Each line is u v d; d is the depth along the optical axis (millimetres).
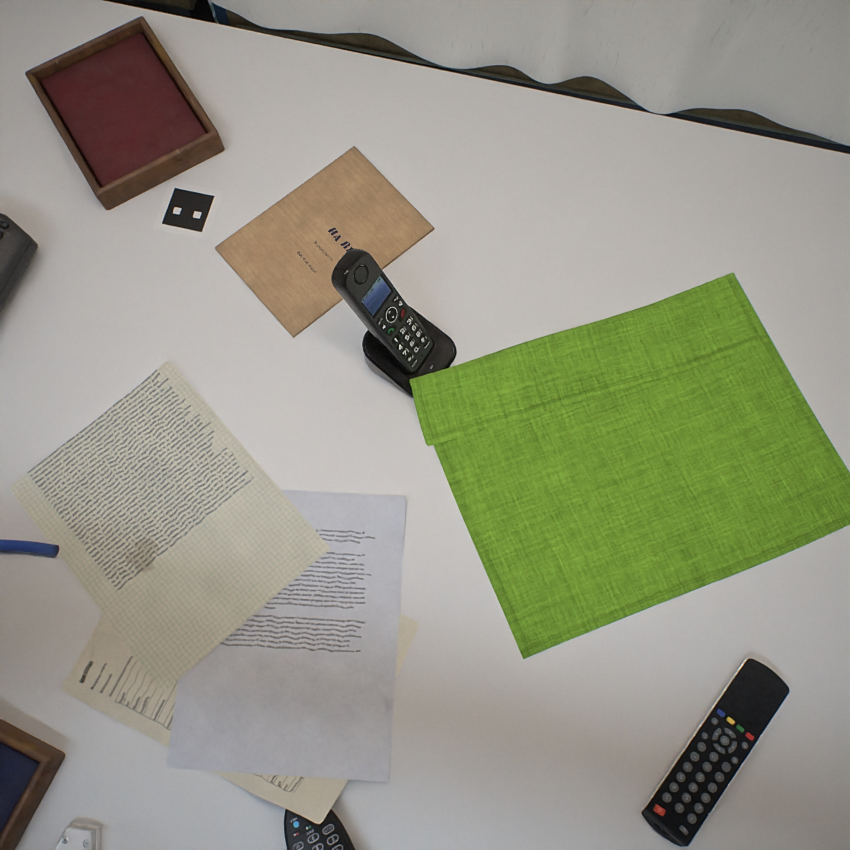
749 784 748
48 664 786
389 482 835
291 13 979
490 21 917
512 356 866
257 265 905
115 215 930
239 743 761
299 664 782
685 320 882
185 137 934
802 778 749
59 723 770
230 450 846
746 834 736
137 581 807
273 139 958
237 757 757
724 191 931
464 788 749
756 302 890
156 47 958
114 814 746
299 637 790
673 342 875
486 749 759
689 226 918
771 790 746
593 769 753
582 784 749
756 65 893
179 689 777
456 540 817
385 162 947
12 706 775
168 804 748
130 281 905
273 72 986
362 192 931
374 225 918
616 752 757
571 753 757
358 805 746
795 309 887
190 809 747
